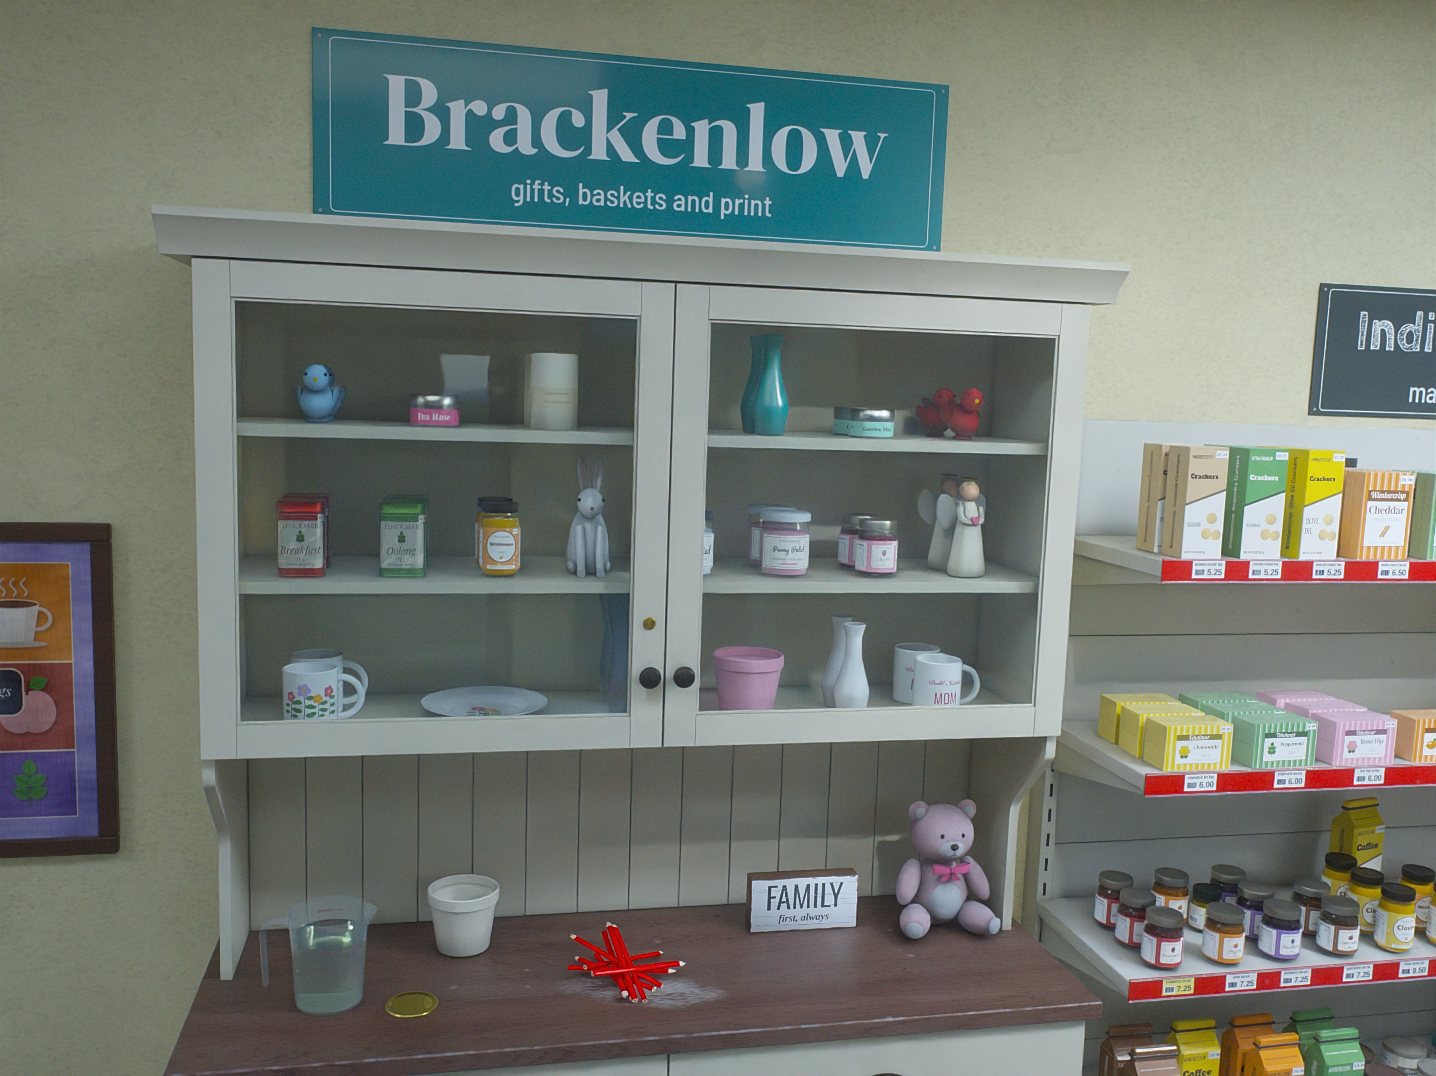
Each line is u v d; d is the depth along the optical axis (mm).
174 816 2150
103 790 2099
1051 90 2314
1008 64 2291
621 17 2136
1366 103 2454
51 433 2031
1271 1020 2338
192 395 2069
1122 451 2383
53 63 1963
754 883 2230
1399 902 2273
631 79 2148
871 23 2228
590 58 2129
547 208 2146
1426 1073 2346
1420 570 2141
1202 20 2359
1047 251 2354
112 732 2090
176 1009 2193
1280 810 2562
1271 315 2470
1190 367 2447
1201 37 2363
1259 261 2449
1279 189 2438
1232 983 2168
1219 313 2446
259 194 2051
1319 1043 2278
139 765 2127
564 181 2147
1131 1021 2552
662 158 2176
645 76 2152
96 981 2158
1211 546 2072
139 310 2035
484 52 2092
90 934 2146
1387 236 2502
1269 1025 2338
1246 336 2464
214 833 2168
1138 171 2371
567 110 2132
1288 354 2489
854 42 2226
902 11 2237
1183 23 2352
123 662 2100
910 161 2271
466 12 2082
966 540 2110
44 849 2091
